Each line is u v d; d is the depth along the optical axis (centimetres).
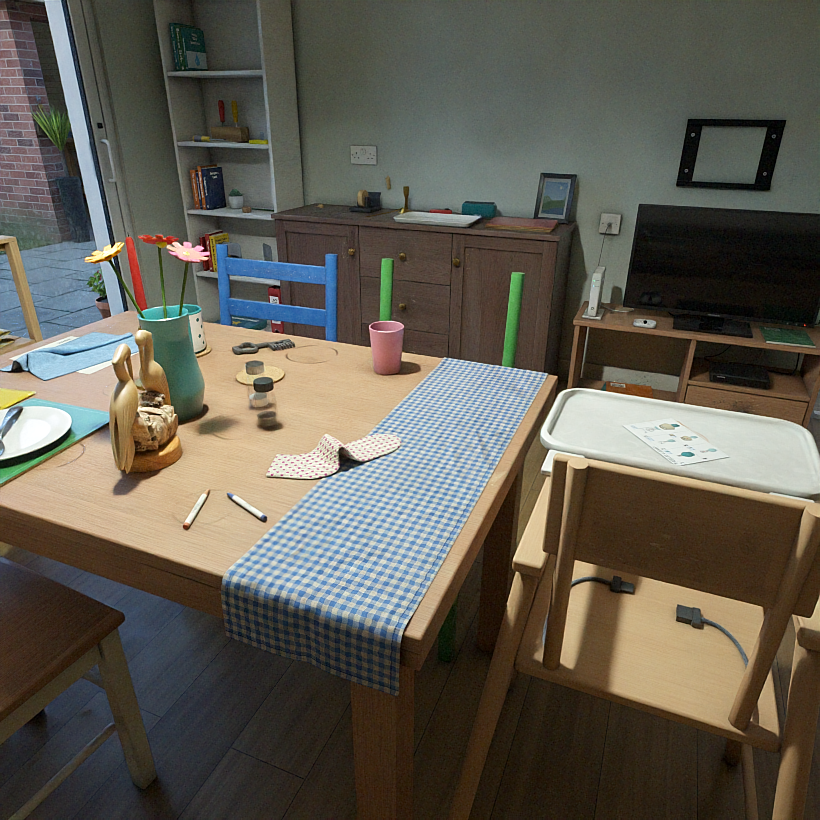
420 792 127.5
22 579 118.3
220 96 329.8
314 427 110.7
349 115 310.4
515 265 267.6
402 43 287.3
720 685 84.6
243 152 338.0
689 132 258.4
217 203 340.9
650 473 69.1
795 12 230.8
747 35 238.8
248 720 142.1
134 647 161.1
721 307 254.9
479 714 90.5
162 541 81.3
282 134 308.8
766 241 239.4
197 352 141.7
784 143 248.0
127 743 121.6
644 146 267.0
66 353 142.1
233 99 327.7
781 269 241.3
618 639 91.8
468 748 93.1
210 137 342.0
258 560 77.8
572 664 87.6
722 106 250.8
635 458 99.5
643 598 99.5
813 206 252.7
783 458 102.6
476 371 134.6
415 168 308.5
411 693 85.1
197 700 146.8
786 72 238.9
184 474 96.2
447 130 295.3
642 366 305.3
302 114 319.5
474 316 284.3
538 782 129.6
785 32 234.2
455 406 118.6
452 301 284.6
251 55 314.2
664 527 70.4
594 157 276.0
